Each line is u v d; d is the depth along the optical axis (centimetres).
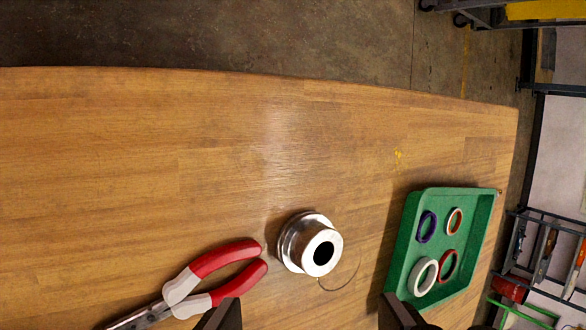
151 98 20.2
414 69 167.0
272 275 29.2
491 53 219.5
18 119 15.7
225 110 23.4
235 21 106.6
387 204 36.8
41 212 17.4
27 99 15.8
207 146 23.1
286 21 117.8
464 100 42.9
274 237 28.4
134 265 21.6
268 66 117.8
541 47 243.7
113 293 21.0
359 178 33.1
